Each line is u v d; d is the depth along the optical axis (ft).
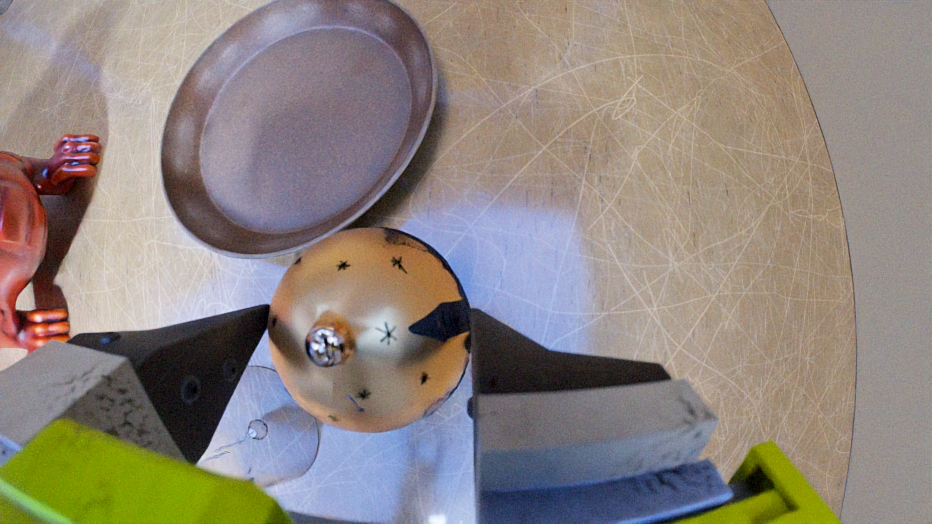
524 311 0.545
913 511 0.295
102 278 0.543
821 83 0.576
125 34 0.651
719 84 0.618
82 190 0.575
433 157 0.581
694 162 0.586
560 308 0.545
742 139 0.598
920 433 0.328
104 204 0.569
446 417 0.519
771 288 0.551
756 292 0.550
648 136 0.592
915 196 0.377
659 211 0.571
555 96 0.601
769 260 0.559
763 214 0.573
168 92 0.610
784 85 0.628
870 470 0.421
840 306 0.545
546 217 0.567
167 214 0.565
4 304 0.348
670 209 0.572
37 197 0.418
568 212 0.568
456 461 0.508
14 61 0.671
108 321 0.529
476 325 0.298
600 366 0.196
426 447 0.511
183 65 0.621
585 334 0.539
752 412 0.515
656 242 0.562
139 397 0.167
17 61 0.669
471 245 0.559
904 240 0.409
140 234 0.559
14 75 0.657
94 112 0.610
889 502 0.351
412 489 0.499
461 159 0.580
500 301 0.547
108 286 0.541
